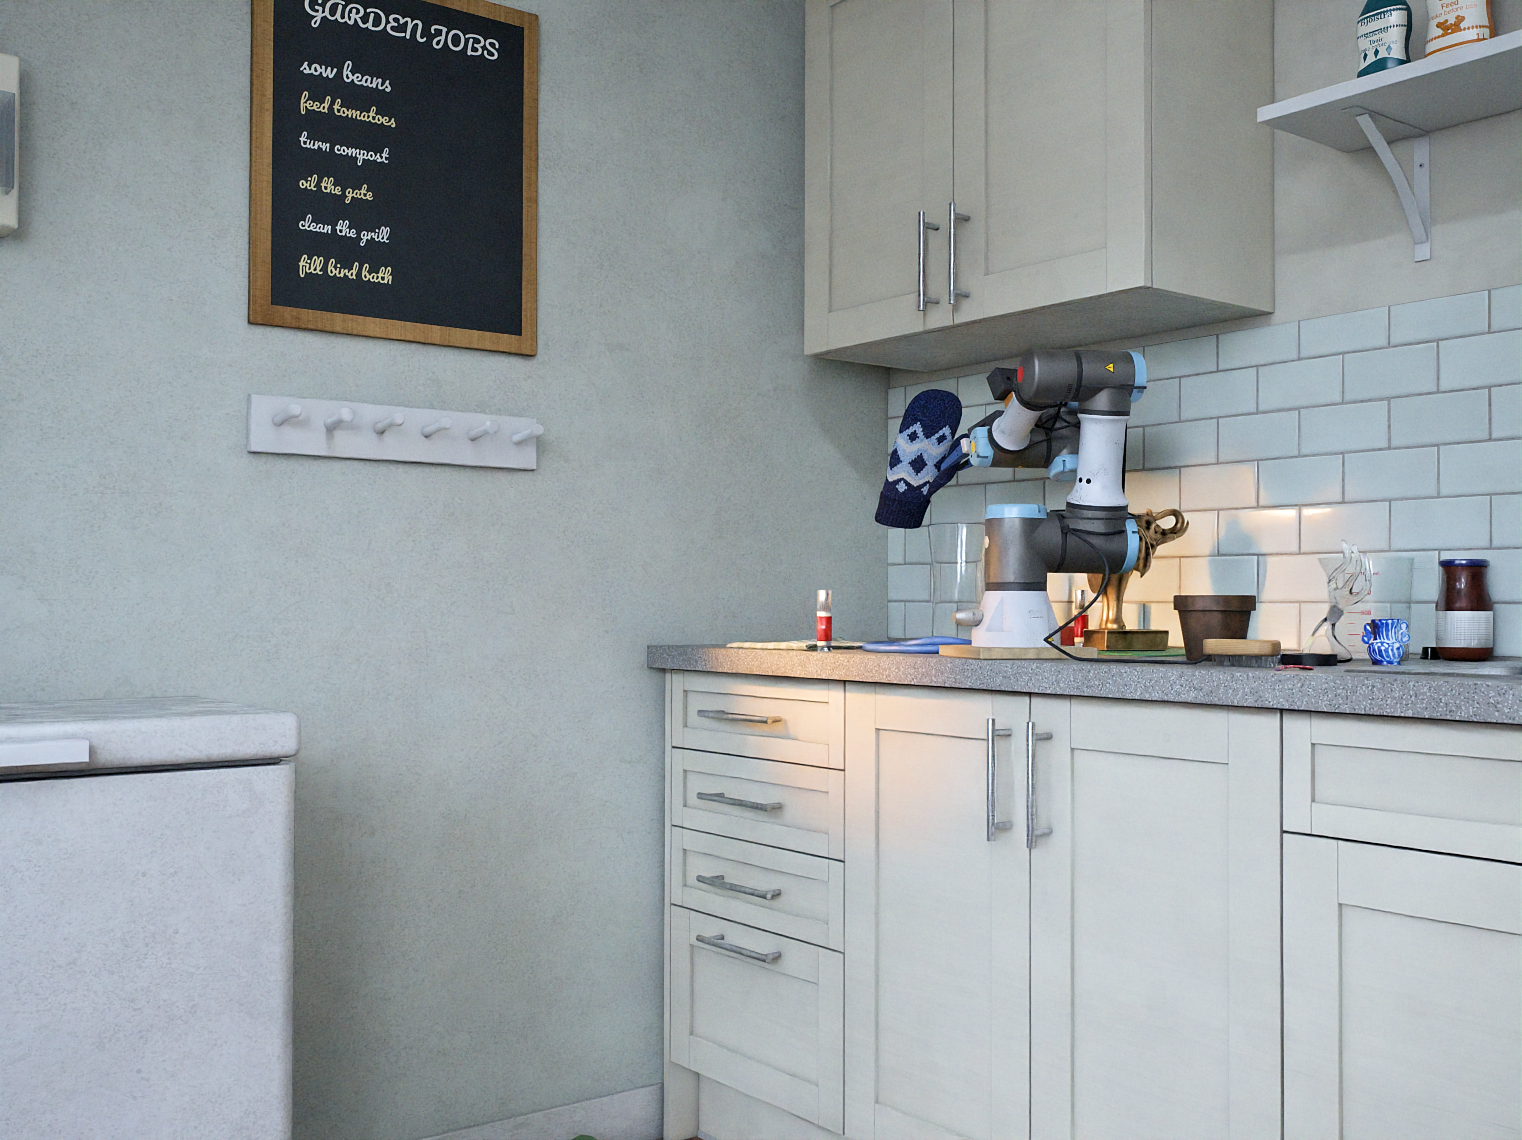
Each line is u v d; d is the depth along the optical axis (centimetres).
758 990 254.0
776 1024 249.9
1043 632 212.9
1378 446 226.7
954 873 217.5
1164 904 188.1
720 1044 262.4
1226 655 188.2
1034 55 240.7
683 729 271.4
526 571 261.8
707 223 286.6
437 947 250.7
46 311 215.0
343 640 241.4
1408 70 199.0
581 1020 267.4
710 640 285.8
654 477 278.4
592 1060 268.7
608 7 273.6
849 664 229.2
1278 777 174.6
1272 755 175.3
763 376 294.4
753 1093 253.4
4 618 211.2
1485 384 213.8
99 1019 172.0
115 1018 173.0
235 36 232.0
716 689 263.5
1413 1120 161.9
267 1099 183.7
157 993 175.9
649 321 278.2
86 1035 171.1
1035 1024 203.7
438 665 251.4
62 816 169.9
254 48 232.1
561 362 266.6
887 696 228.2
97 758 171.8
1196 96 230.0
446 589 252.5
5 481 211.5
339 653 241.0
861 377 310.1
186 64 227.5
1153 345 260.1
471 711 255.0
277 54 234.2
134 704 199.4
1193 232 229.1
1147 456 260.6
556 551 265.5
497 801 257.8
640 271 277.1
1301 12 239.0
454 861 252.8
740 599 290.2
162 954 176.3
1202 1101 183.2
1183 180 227.7
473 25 254.9
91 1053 171.4
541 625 263.5
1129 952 192.3
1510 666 191.9
